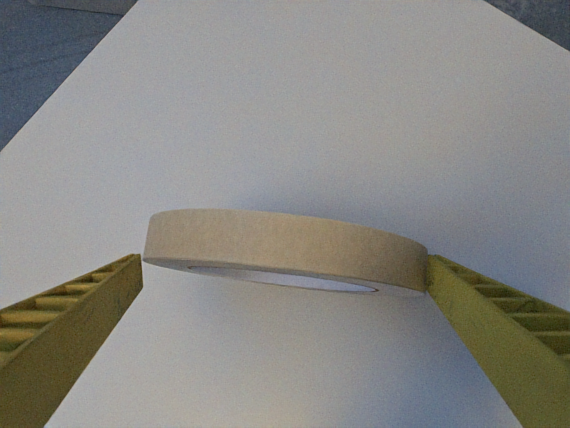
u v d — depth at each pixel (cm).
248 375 24.1
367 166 25.8
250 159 26.7
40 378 9.7
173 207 26.6
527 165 24.9
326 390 23.5
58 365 10.5
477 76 26.3
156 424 24.1
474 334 12.5
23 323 11.1
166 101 28.1
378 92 26.7
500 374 10.9
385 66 27.0
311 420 23.3
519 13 108.3
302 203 25.8
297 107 27.1
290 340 24.2
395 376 23.3
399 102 26.5
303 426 23.2
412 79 26.7
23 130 28.8
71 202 27.4
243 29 28.6
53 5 122.3
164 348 24.9
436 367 23.2
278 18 28.5
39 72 119.5
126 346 25.1
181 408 24.1
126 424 24.2
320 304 24.5
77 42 120.2
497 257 24.0
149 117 28.0
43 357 9.9
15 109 117.9
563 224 24.0
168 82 28.4
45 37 121.8
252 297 25.0
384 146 26.0
